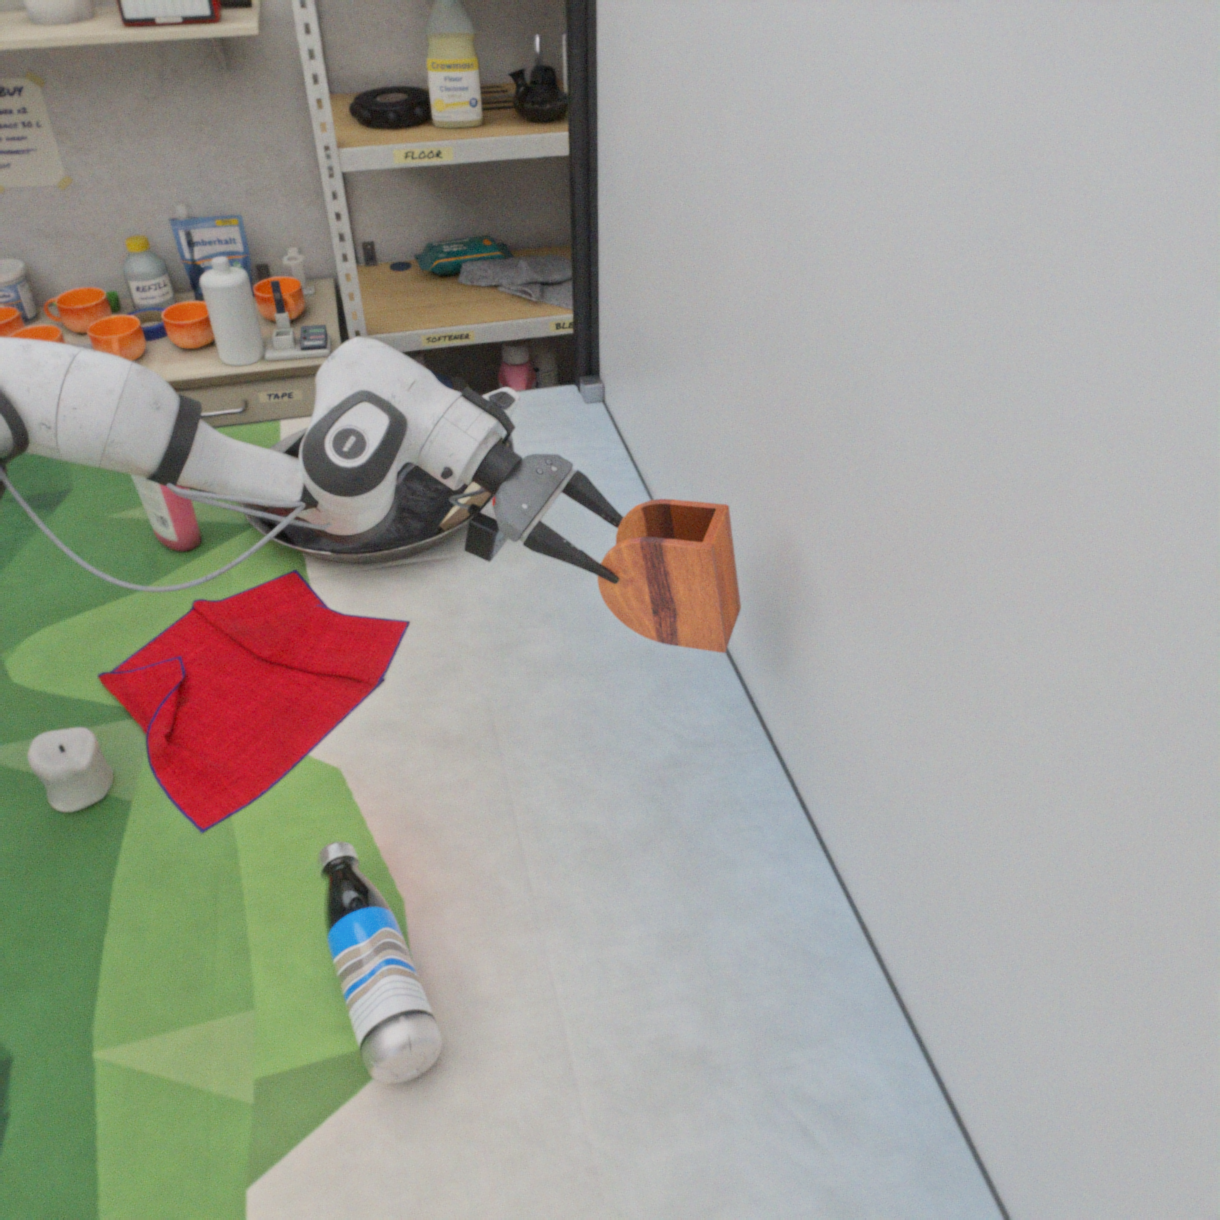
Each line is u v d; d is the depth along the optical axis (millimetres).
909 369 807
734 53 1045
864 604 956
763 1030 990
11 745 1260
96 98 2094
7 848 1144
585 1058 968
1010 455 694
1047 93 599
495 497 1063
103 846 1147
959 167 697
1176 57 503
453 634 1418
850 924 1078
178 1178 884
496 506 1058
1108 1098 699
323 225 2363
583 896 1103
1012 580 715
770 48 960
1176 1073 625
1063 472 642
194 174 2229
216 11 1862
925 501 815
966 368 729
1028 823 744
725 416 1255
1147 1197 672
